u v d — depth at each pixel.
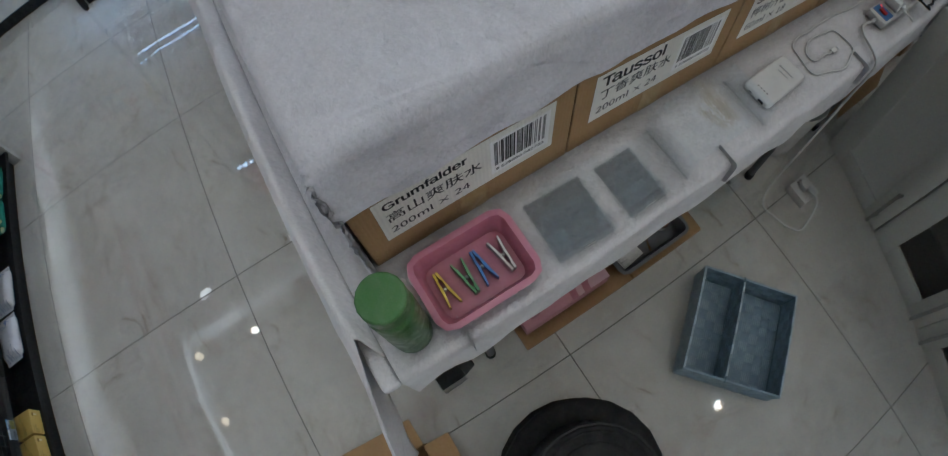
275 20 0.601
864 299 1.504
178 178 1.800
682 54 0.818
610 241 0.831
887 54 1.040
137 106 1.951
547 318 1.474
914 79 1.217
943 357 1.326
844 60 0.954
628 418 1.222
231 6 0.622
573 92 0.720
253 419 1.468
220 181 1.783
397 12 0.591
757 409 1.407
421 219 0.779
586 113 0.802
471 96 0.571
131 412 1.480
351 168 0.557
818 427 1.369
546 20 0.576
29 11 2.305
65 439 1.443
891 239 1.500
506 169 0.805
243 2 0.620
